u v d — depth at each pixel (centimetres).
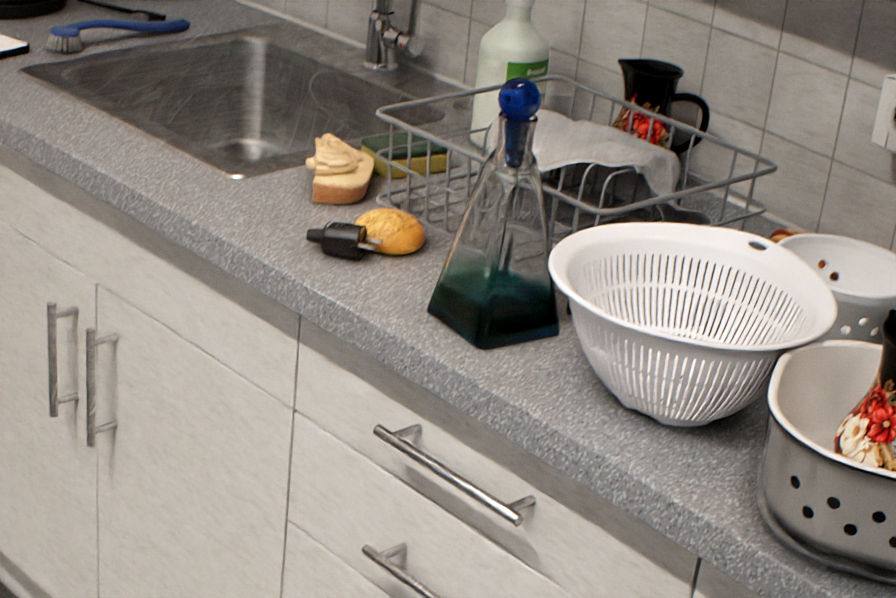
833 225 177.6
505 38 189.2
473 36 213.9
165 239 188.0
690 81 187.1
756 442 139.8
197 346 190.7
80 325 211.2
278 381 179.0
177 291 189.6
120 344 204.4
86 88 222.0
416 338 153.4
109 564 226.7
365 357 165.1
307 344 172.4
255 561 195.3
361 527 175.5
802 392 133.6
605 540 145.3
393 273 165.5
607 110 199.5
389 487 169.1
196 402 194.3
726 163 187.1
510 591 158.6
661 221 181.5
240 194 181.9
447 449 159.4
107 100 207.4
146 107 229.4
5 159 213.1
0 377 235.6
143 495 212.4
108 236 198.1
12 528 249.4
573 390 146.1
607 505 143.6
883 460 124.3
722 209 172.0
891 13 161.3
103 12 244.0
